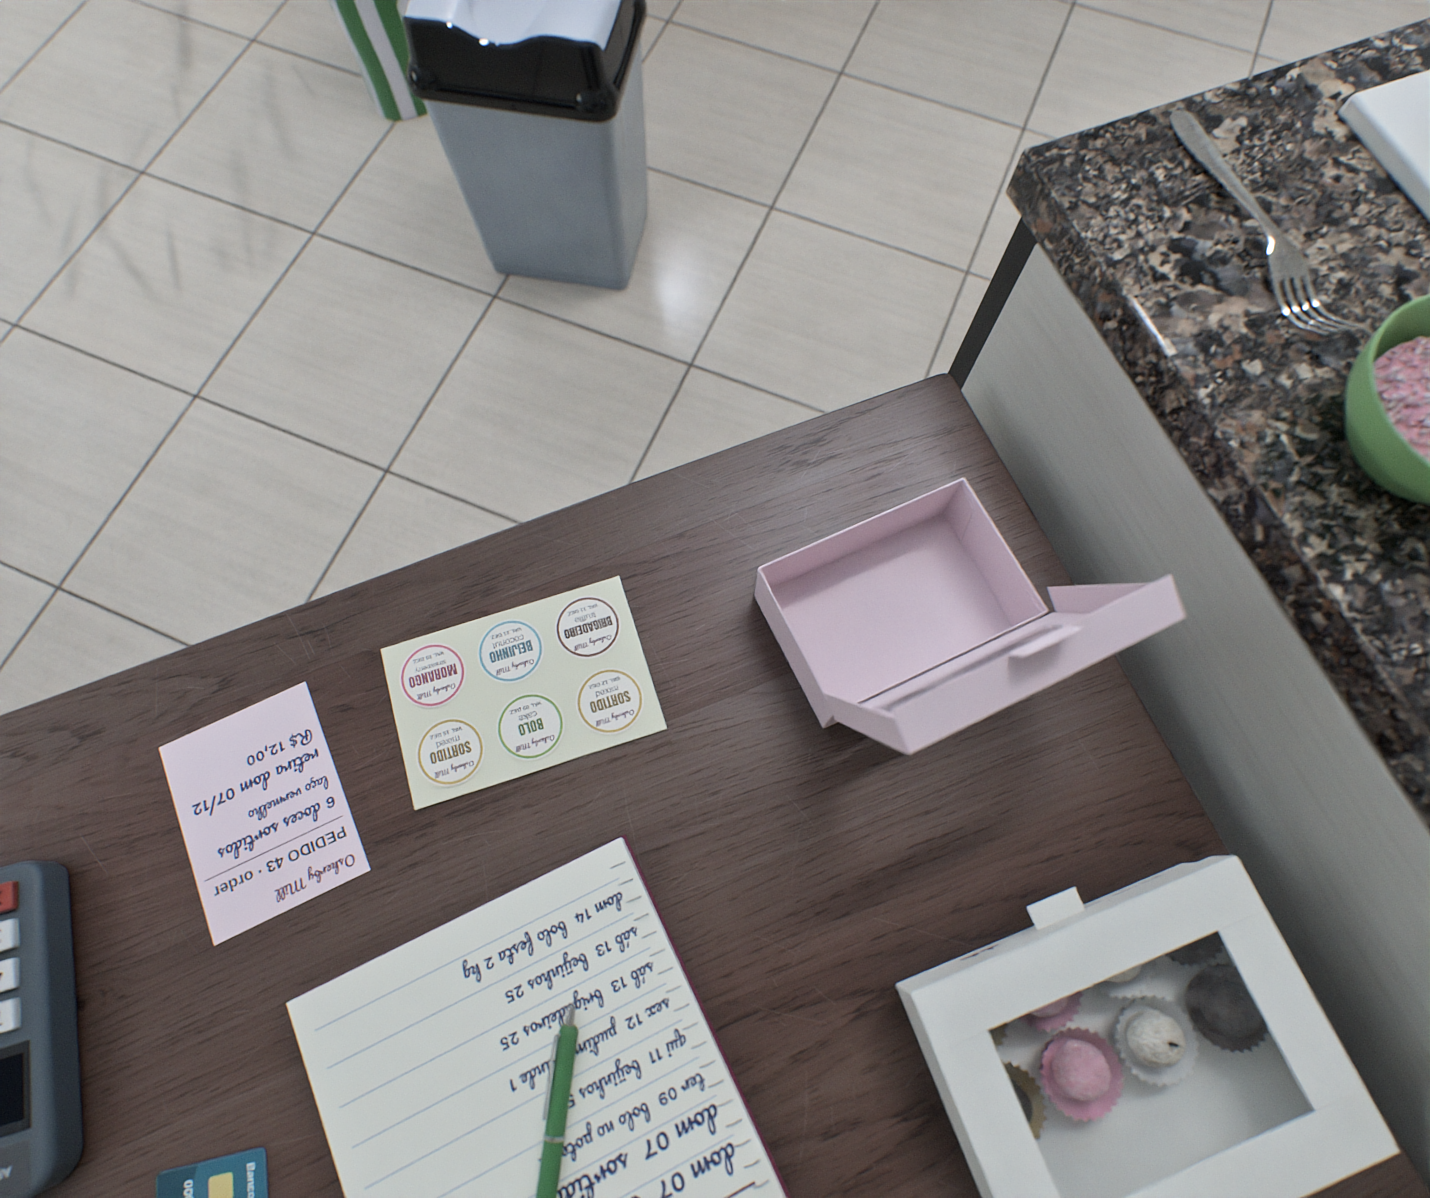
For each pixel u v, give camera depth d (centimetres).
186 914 41.1
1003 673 31.2
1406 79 41.8
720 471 49.2
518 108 111.4
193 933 40.8
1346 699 35.4
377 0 139.8
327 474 136.2
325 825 42.5
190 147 158.8
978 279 149.7
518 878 41.8
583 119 111.2
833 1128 38.3
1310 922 42.9
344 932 40.9
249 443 138.0
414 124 161.0
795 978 40.4
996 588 46.1
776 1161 37.9
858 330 145.9
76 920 41.0
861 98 163.9
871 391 141.9
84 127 160.2
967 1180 37.7
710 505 48.5
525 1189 36.3
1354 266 39.5
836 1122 38.4
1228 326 38.3
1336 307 38.7
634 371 142.8
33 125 160.3
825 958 40.7
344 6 139.7
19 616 128.0
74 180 156.0
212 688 44.8
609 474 136.4
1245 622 39.4
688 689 45.0
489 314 146.5
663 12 171.3
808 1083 38.9
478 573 47.0
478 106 112.2
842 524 48.2
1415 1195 37.7
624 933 39.7
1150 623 32.2
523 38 105.1
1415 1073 39.8
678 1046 38.1
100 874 41.7
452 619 46.2
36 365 142.7
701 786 43.3
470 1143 36.8
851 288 148.8
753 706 44.7
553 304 147.3
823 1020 39.8
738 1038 39.5
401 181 156.3
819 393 141.7
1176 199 40.7
